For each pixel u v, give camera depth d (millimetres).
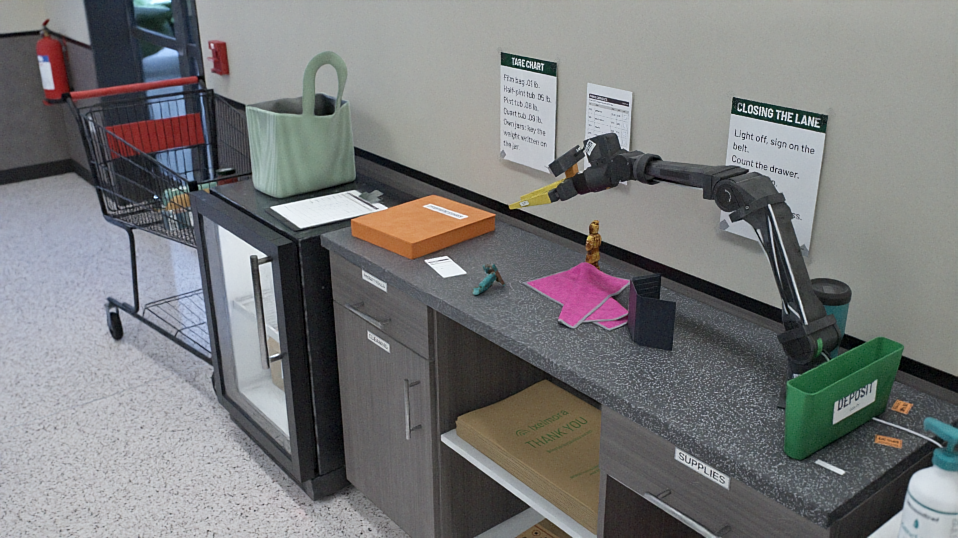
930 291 1578
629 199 2094
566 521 1932
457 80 2499
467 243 2329
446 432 2254
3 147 5781
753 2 1711
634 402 1601
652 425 1566
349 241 2349
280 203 2704
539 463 2039
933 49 1472
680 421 1543
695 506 1563
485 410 2256
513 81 2303
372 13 2751
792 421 1412
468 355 2223
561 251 2271
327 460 2720
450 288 2066
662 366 1721
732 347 1789
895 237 1604
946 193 1513
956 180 1495
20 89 5742
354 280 2358
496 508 2469
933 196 1532
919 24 1480
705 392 1631
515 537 2409
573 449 2100
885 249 1625
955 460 1105
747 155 1799
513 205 1958
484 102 2429
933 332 1592
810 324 1505
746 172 1622
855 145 1620
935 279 1565
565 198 1873
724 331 1854
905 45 1506
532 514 2534
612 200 2139
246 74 3570
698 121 1882
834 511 1327
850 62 1589
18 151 5844
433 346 2155
